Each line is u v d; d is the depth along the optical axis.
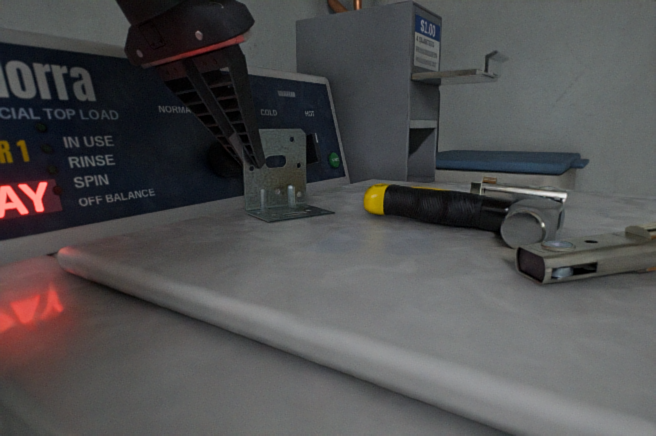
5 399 0.162
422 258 0.257
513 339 0.159
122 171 0.396
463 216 0.321
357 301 0.195
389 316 0.179
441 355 0.149
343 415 0.147
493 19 1.026
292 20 0.914
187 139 0.459
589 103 0.947
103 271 0.256
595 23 0.916
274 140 0.397
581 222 0.347
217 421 0.145
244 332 0.193
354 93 0.683
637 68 0.890
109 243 0.296
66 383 0.167
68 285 0.271
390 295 0.201
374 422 0.144
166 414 0.148
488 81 0.657
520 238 0.267
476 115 1.086
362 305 0.190
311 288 0.211
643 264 0.216
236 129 0.360
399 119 0.648
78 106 0.372
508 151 1.004
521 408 0.128
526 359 0.146
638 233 0.225
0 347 0.195
